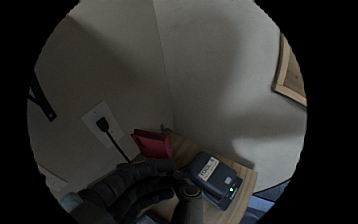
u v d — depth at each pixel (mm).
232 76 168
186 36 181
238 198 139
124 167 90
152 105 309
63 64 86
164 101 349
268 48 76
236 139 245
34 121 54
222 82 194
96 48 126
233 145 266
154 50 236
